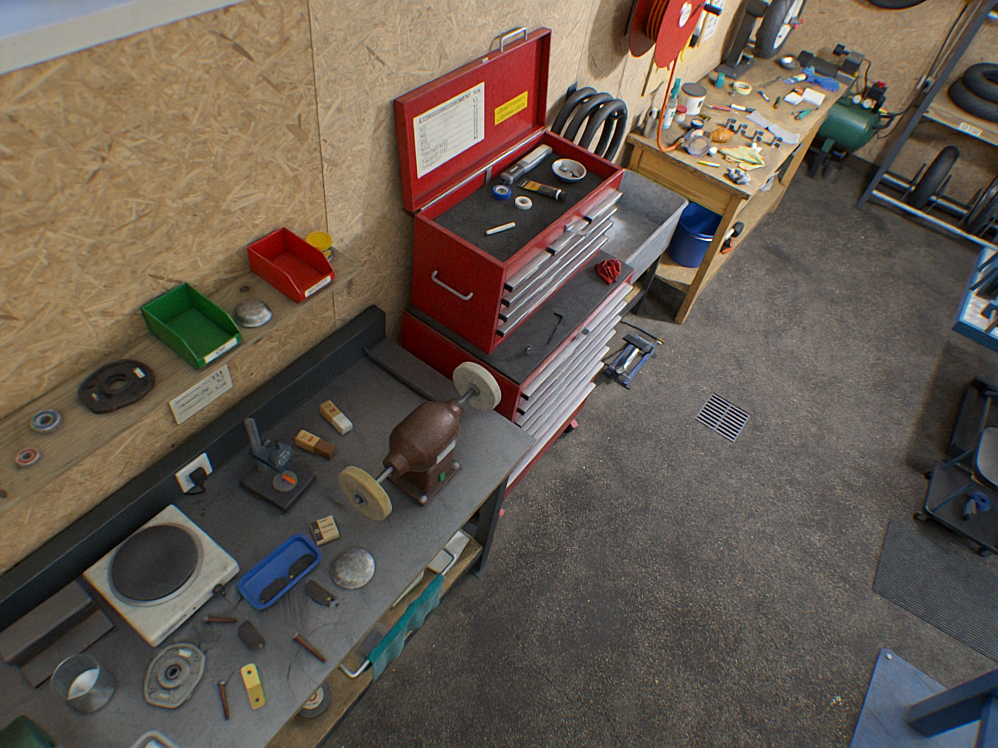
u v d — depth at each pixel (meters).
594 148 2.906
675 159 3.071
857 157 4.917
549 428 2.637
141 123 1.139
